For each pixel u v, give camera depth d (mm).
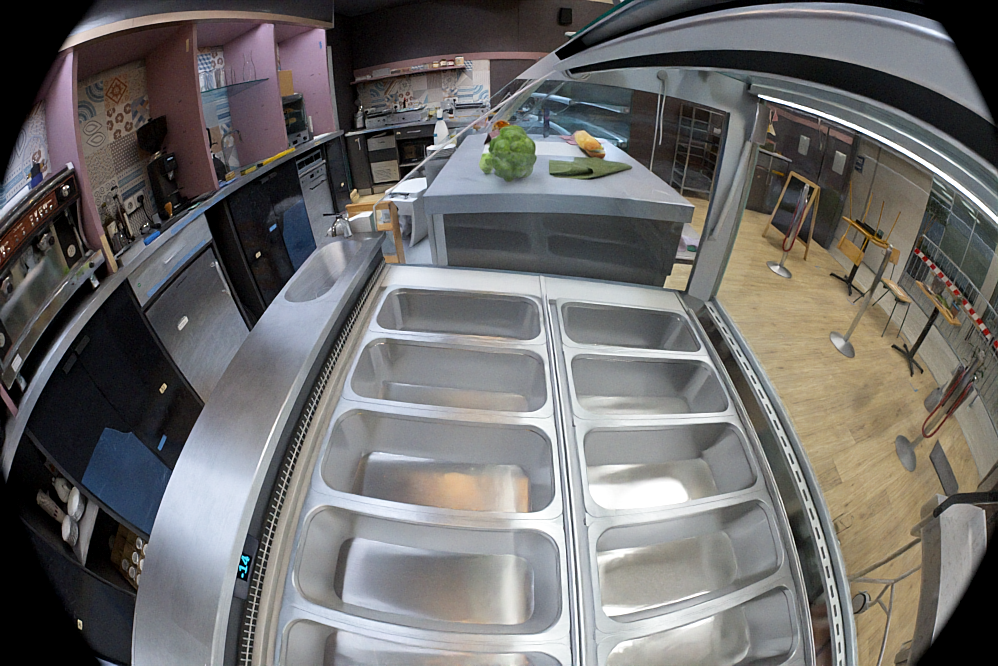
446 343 638
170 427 890
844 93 52
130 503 535
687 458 604
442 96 3637
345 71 3066
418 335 643
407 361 664
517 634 285
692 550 455
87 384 443
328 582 359
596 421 531
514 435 534
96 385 495
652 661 302
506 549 443
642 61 239
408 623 298
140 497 603
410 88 3531
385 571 404
